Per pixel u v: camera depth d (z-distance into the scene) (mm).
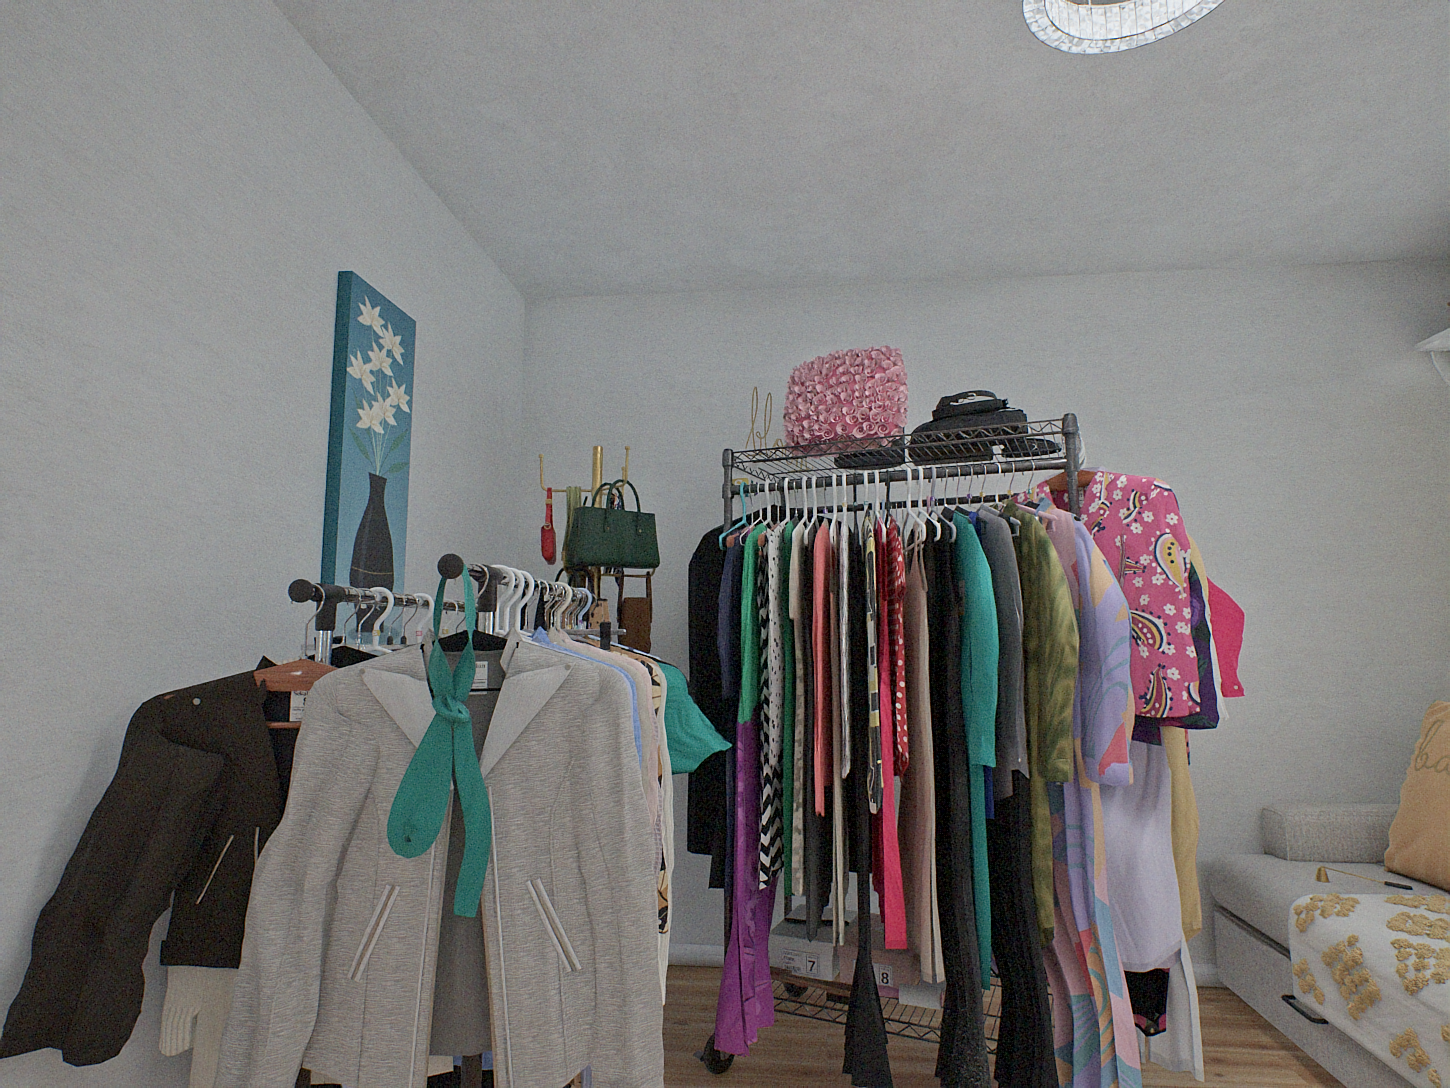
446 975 1243
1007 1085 1865
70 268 1239
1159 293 2974
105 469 1296
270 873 1199
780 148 2234
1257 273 2947
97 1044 1064
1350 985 1925
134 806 1208
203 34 1519
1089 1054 1740
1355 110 2074
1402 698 2734
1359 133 2169
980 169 2335
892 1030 2394
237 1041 1174
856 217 2601
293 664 1303
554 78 1954
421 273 2364
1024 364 2994
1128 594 1874
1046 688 1764
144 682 1366
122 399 1329
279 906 1193
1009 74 1941
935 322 3047
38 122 1190
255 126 1659
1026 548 1893
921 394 3020
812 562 2112
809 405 2341
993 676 1747
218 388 1546
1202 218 2609
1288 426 2874
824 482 2228
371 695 1248
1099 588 1712
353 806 1226
